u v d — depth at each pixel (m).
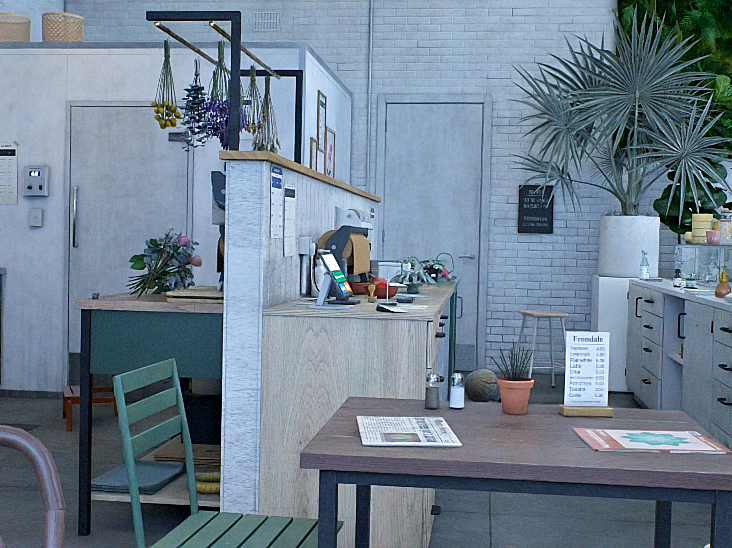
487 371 6.849
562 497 4.402
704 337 4.729
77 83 6.612
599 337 2.331
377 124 8.610
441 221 8.588
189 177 6.525
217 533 2.270
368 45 8.614
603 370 2.334
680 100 7.451
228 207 3.395
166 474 3.928
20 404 6.456
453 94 8.539
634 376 6.862
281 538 2.244
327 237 4.241
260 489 3.415
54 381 6.701
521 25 8.446
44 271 6.684
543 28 8.425
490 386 6.778
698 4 8.142
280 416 3.398
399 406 2.400
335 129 7.779
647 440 2.026
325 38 8.659
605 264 7.595
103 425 5.813
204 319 3.611
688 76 8.198
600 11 8.361
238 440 3.419
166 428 2.334
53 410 6.266
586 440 2.011
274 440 3.403
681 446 1.973
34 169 6.616
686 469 1.792
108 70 6.583
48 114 6.645
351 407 2.370
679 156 7.339
